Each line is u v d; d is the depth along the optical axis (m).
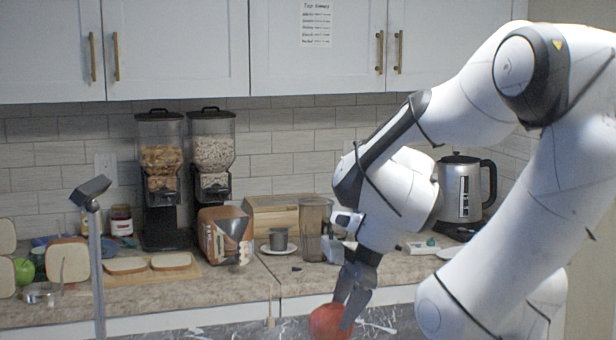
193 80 2.118
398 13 2.251
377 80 2.278
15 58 1.977
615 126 0.876
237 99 2.490
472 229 2.417
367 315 1.903
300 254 2.238
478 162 2.421
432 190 1.220
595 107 0.888
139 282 1.984
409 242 2.277
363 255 1.333
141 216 2.481
